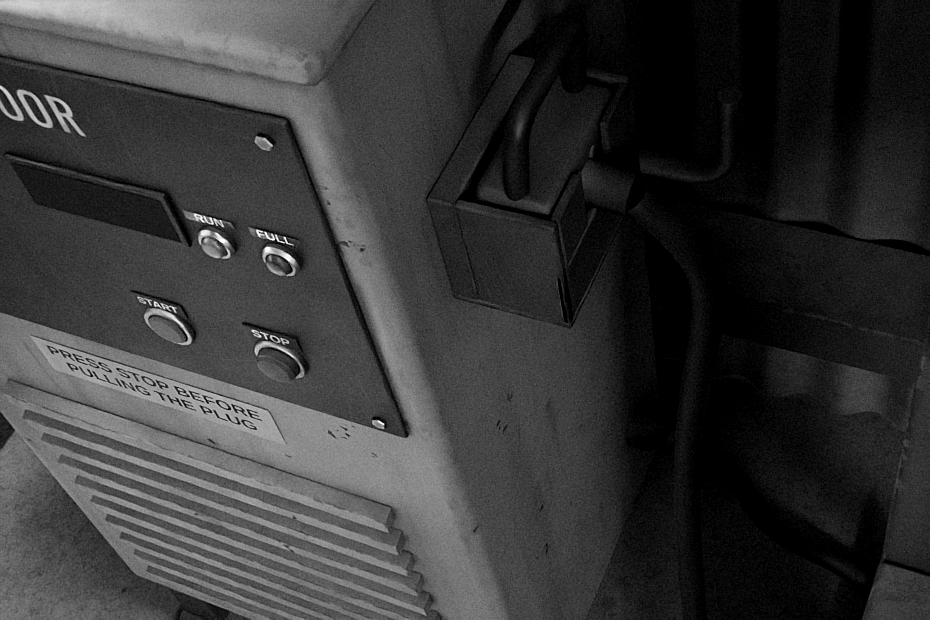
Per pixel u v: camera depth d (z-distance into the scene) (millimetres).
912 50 1058
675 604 1396
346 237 675
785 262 1240
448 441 841
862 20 1047
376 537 977
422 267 736
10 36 654
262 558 1146
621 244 1079
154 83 634
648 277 1258
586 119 729
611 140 738
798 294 1217
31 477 1625
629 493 1329
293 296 741
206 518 1105
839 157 1187
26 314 930
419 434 828
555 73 678
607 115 729
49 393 1055
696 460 914
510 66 763
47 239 816
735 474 1277
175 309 816
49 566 1548
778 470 1465
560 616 1205
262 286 747
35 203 775
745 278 1237
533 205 700
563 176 709
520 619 1089
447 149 726
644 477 1372
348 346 762
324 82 592
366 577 1055
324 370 801
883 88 1088
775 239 1257
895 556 482
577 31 693
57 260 835
